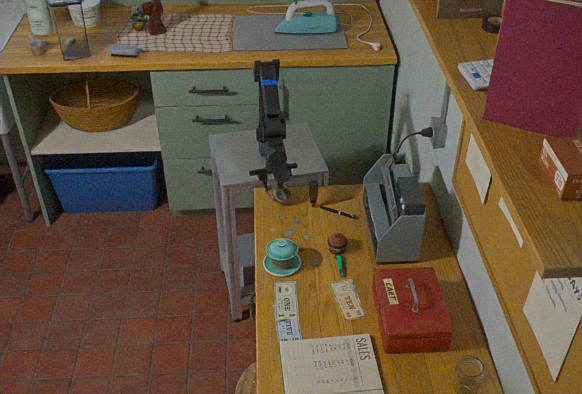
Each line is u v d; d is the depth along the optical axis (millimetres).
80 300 3039
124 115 3259
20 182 3301
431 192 2443
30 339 2864
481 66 1392
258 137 2563
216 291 3087
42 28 3051
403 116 2936
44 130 3301
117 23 3177
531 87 1179
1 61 2871
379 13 3283
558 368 1397
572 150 1091
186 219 3482
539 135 1217
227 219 2581
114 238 3365
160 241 3349
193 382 2698
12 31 3172
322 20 3050
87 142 3222
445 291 2060
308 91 3034
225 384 2691
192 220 3476
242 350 2824
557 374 1402
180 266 3212
